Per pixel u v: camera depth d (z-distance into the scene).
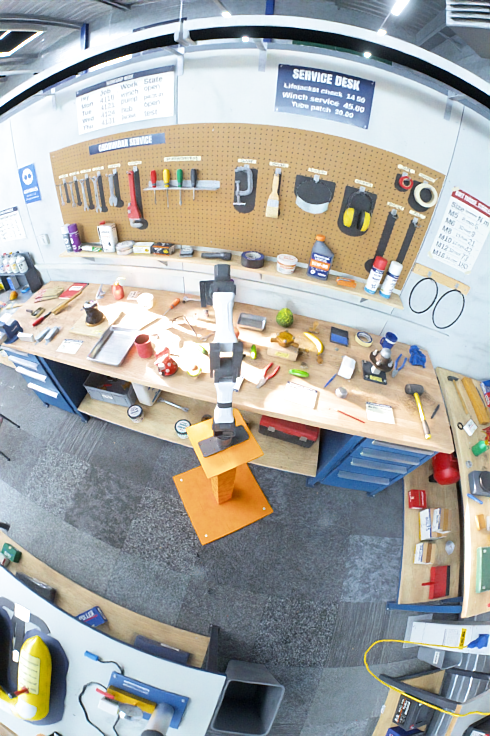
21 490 1.556
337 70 0.502
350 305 1.408
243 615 1.210
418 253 1.056
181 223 1.275
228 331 0.718
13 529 1.346
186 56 0.544
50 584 0.974
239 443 1.028
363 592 1.271
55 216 1.344
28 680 0.266
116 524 1.529
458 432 1.181
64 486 1.645
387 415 1.126
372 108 0.601
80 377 1.896
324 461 1.689
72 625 0.518
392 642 0.984
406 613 1.114
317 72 0.534
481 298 1.060
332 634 1.096
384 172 0.807
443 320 1.274
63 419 2.007
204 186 1.085
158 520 1.583
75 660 0.429
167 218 1.263
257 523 1.611
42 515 1.472
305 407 1.141
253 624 1.170
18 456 1.731
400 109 0.552
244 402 1.144
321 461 1.762
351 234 1.097
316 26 0.230
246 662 0.983
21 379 2.246
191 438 1.030
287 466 1.680
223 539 1.533
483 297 1.049
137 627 0.918
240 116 0.788
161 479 1.772
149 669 0.464
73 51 2.177
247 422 1.883
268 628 1.152
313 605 1.243
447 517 1.251
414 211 0.888
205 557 1.449
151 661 0.486
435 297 1.131
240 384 1.182
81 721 0.245
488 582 0.597
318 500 1.719
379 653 0.946
